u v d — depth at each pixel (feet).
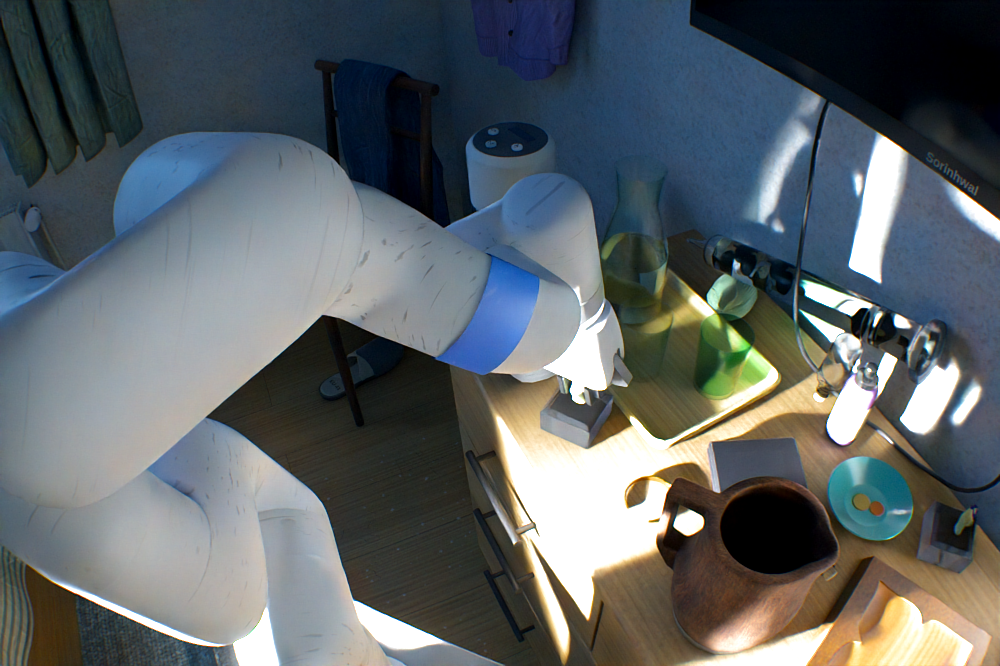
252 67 5.655
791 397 2.656
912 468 2.332
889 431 2.473
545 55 4.090
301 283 0.873
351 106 5.390
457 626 4.695
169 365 0.740
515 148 3.332
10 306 0.633
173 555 1.050
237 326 0.807
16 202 5.268
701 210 3.476
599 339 2.050
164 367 0.735
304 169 0.859
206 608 1.123
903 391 2.450
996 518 2.047
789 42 1.789
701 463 2.480
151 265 0.707
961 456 2.193
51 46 4.086
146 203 0.893
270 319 0.849
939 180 1.934
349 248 0.938
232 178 0.786
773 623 1.686
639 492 2.420
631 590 2.151
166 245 0.720
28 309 0.623
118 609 1.029
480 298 1.361
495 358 1.448
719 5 2.007
